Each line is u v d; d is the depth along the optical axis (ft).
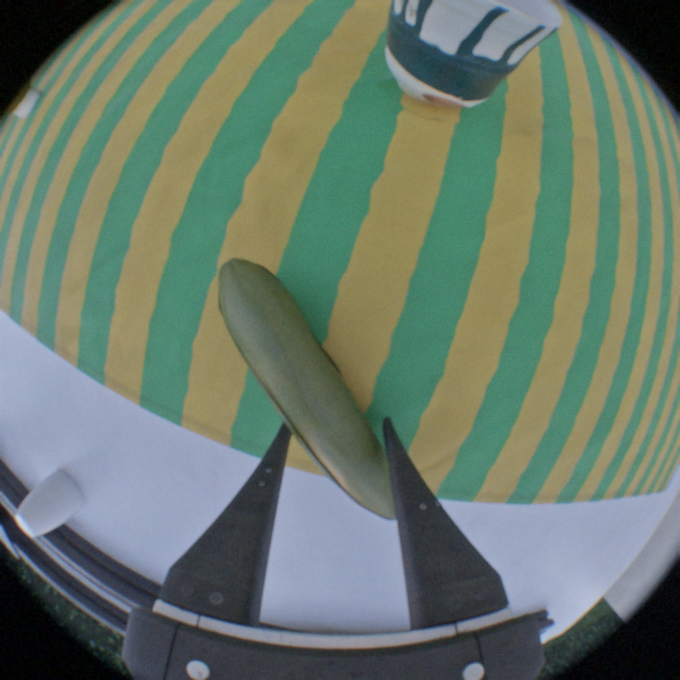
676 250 0.489
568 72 0.406
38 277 0.446
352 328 0.490
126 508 0.536
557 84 0.417
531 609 0.691
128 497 0.531
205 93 0.415
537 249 0.481
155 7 0.325
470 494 0.546
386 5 0.381
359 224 0.468
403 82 0.359
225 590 0.176
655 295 0.505
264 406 0.503
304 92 0.427
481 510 0.558
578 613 0.816
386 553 0.565
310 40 0.403
